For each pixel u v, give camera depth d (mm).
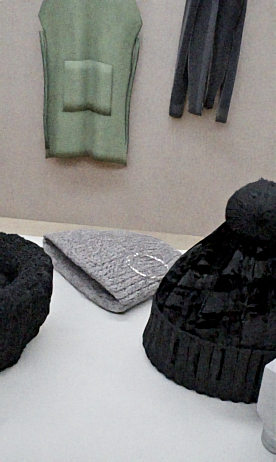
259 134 2080
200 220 2233
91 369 672
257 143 2094
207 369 628
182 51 1922
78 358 689
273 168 2127
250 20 1927
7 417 590
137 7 1891
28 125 2133
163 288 669
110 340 728
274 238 613
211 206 2206
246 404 635
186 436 584
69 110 2021
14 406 606
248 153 2111
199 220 2234
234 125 2074
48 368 668
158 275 837
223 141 2100
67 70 1973
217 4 1824
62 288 839
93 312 785
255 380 619
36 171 2204
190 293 628
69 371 666
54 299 809
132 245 905
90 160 2169
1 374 652
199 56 1912
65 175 2202
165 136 2110
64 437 571
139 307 806
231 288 607
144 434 582
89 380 653
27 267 675
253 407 631
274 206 608
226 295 609
